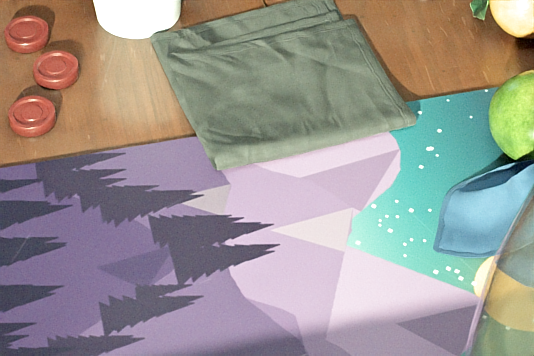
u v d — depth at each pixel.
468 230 0.823
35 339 0.772
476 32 0.951
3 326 0.778
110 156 0.868
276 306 0.787
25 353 0.766
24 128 0.878
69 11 0.968
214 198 0.844
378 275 0.802
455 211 0.833
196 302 0.789
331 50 0.932
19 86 0.916
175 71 0.916
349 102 0.895
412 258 0.811
